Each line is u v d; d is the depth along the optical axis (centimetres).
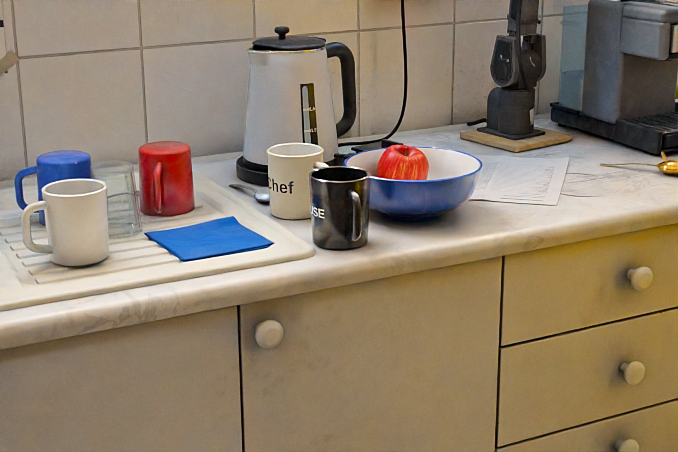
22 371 133.4
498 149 205.1
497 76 206.4
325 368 152.7
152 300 136.7
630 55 203.8
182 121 195.1
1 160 182.8
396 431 161.0
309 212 165.5
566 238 163.2
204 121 197.0
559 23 225.6
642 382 181.0
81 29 183.1
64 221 144.5
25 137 183.7
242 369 146.9
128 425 141.5
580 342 172.6
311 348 150.8
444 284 158.0
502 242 158.1
